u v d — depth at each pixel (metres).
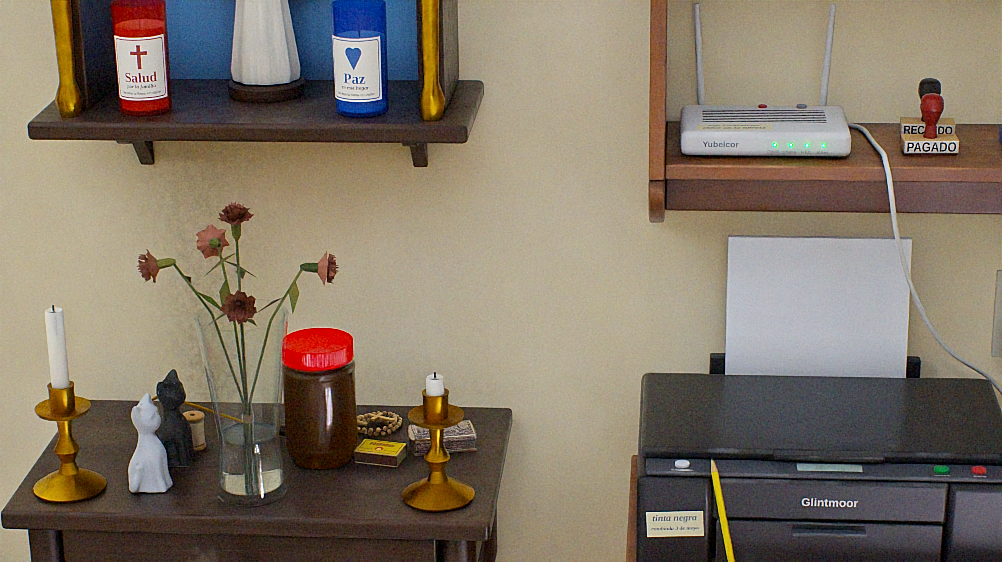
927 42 2.414
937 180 2.278
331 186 2.537
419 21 2.292
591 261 2.542
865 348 2.476
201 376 2.640
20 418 2.683
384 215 2.545
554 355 2.589
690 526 2.261
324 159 2.526
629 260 2.537
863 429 2.316
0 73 2.524
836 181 2.467
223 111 2.351
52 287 2.616
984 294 2.513
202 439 2.486
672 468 2.253
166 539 2.358
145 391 2.654
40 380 2.662
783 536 2.249
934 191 2.461
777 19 2.419
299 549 2.348
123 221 2.577
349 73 2.294
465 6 2.446
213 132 2.305
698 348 2.569
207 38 2.477
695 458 2.280
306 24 2.461
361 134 2.291
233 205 2.250
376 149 2.516
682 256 2.530
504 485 2.657
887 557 2.247
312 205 2.548
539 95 2.475
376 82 2.302
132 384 2.653
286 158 2.530
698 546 2.269
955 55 2.416
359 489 2.379
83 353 2.644
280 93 2.384
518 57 2.462
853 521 2.244
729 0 2.417
